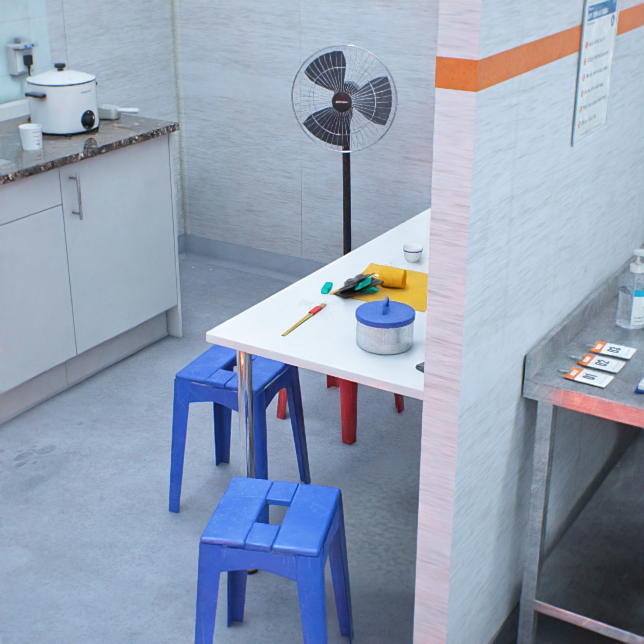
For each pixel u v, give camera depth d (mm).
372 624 2841
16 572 3048
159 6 4933
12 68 4240
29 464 3593
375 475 3529
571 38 2236
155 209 4233
